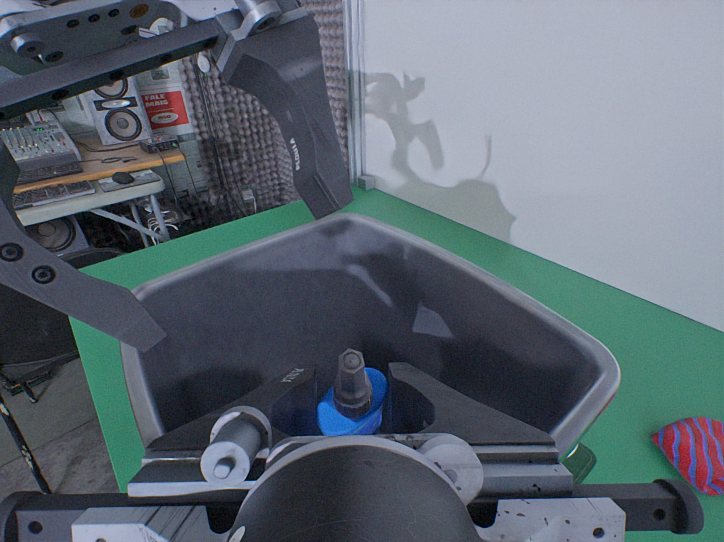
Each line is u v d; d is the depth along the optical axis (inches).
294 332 15.64
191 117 95.14
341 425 6.98
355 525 2.34
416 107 39.32
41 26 4.44
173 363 12.61
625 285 29.91
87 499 4.00
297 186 7.40
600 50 25.63
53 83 5.02
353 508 2.49
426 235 38.49
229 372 14.43
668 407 21.31
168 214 86.52
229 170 106.16
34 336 41.43
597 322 27.22
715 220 24.26
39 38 4.49
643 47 23.88
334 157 6.87
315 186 6.96
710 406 21.30
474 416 5.15
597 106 26.94
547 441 4.49
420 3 34.63
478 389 12.75
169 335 12.27
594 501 3.91
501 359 11.34
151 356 10.48
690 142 23.81
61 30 4.68
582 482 18.03
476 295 11.35
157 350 11.60
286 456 3.41
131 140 79.23
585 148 28.53
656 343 25.39
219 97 97.24
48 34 4.62
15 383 43.69
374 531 2.30
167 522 3.64
